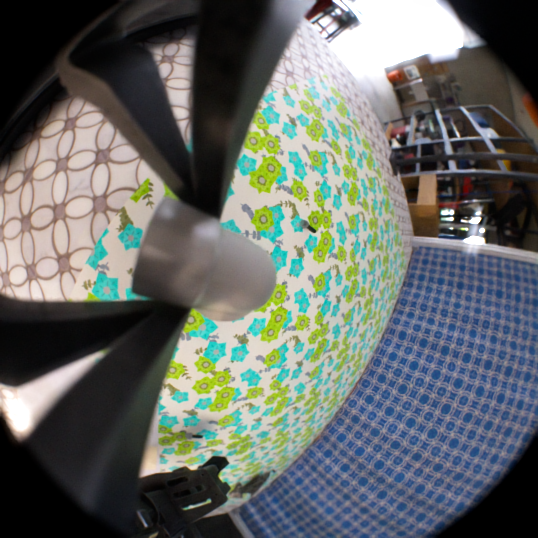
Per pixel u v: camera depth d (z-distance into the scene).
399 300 0.552
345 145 0.252
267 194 0.183
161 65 0.078
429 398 0.299
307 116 0.195
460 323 0.349
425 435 0.234
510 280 0.243
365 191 0.304
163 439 0.140
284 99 0.169
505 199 0.437
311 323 0.261
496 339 0.226
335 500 0.223
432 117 2.199
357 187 0.285
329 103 0.217
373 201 0.329
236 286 0.053
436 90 1.694
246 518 0.244
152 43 0.056
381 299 0.432
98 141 0.076
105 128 0.075
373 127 0.317
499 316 0.241
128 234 0.113
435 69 1.194
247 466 0.249
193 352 0.161
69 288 0.084
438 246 0.514
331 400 0.384
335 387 0.374
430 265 0.530
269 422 0.253
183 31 0.065
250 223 0.178
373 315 0.416
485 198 0.758
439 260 0.509
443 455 0.152
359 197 0.292
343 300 0.305
